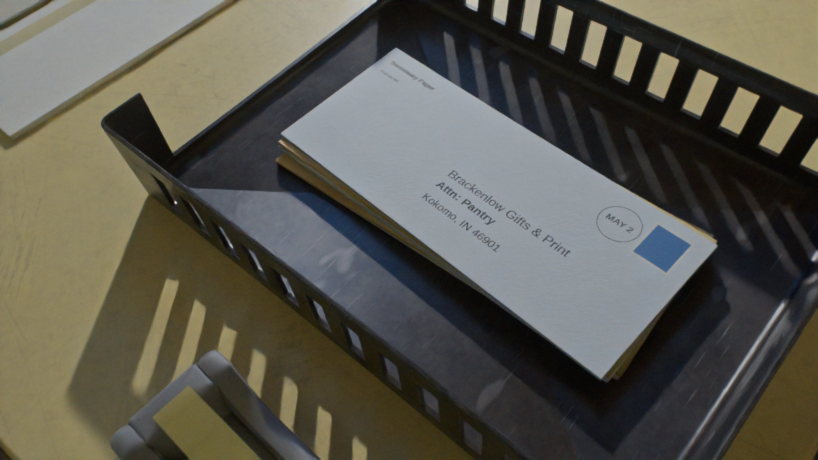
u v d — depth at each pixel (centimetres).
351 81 47.1
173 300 40.6
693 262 38.0
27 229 44.1
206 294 40.7
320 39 52.5
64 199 45.2
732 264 39.5
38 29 53.9
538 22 47.4
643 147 44.5
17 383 38.3
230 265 41.8
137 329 39.7
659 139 44.8
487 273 38.3
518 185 41.5
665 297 36.9
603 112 46.4
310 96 48.7
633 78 45.0
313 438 35.7
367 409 36.4
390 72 47.4
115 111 40.3
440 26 52.0
